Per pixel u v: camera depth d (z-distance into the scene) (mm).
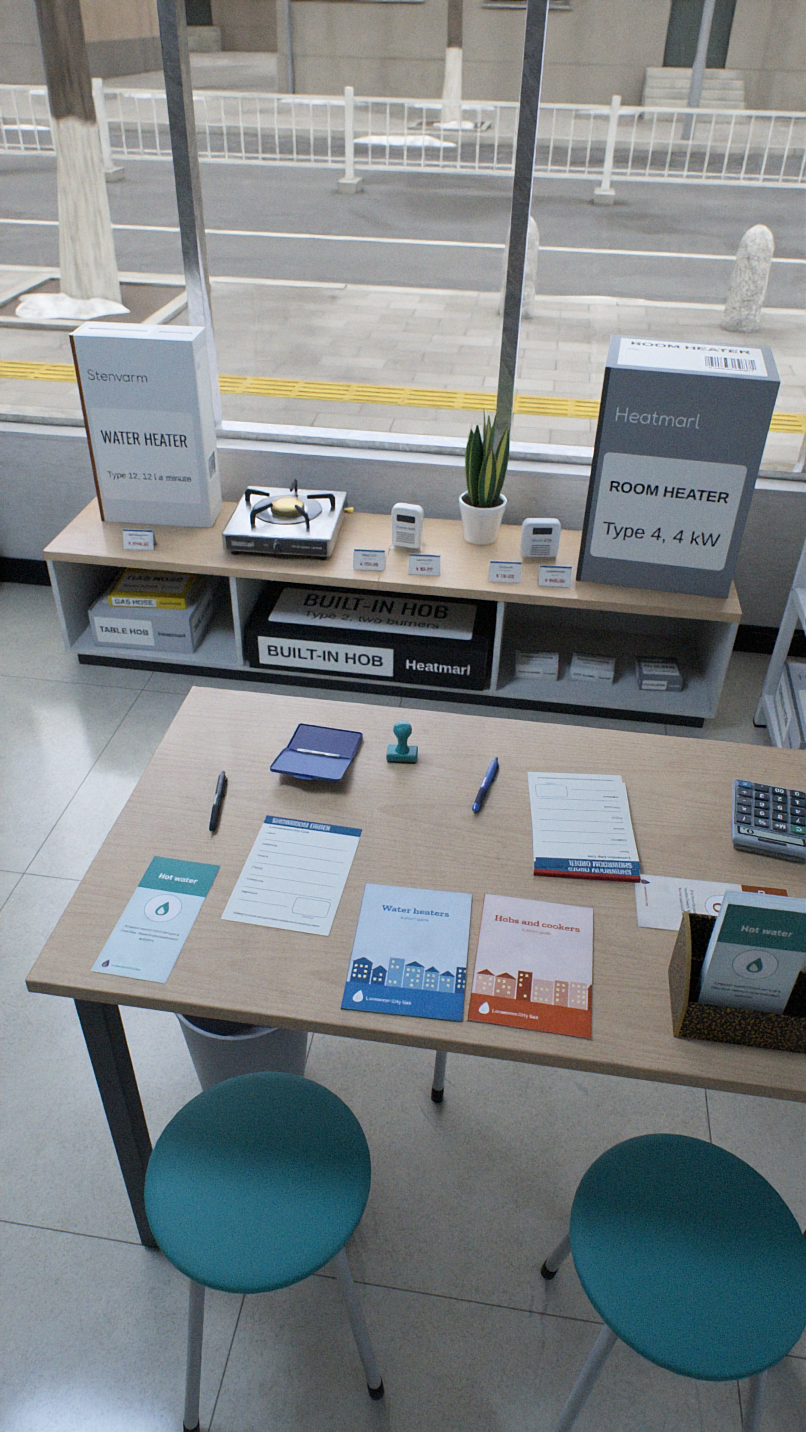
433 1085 1910
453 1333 1592
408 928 1301
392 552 2911
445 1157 1834
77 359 2753
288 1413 1498
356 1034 1186
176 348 2708
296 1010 1196
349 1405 1508
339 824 1466
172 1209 1297
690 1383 1541
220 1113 1410
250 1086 1446
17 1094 1922
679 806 1513
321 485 3181
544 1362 1561
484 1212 1752
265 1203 1306
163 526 3024
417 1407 1507
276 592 3113
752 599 3185
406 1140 1859
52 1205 1748
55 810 2589
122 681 3079
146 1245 1682
